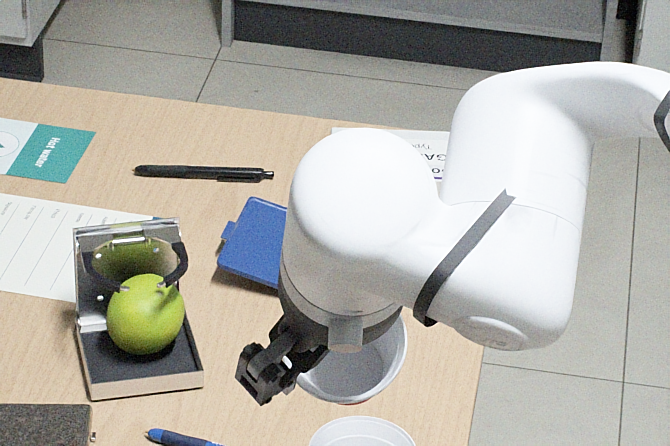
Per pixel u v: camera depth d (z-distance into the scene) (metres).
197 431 1.547
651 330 2.919
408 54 3.571
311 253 0.944
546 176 0.939
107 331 1.643
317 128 1.945
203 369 1.581
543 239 0.930
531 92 0.949
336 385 1.285
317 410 1.575
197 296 1.699
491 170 0.941
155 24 3.656
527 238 0.927
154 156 1.887
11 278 1.707
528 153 0.941
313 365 1.132
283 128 1.942
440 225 0.936
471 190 0.942
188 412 1.566
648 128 0.948
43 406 1.548
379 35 3.559
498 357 2.846
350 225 0.925
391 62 3.574
